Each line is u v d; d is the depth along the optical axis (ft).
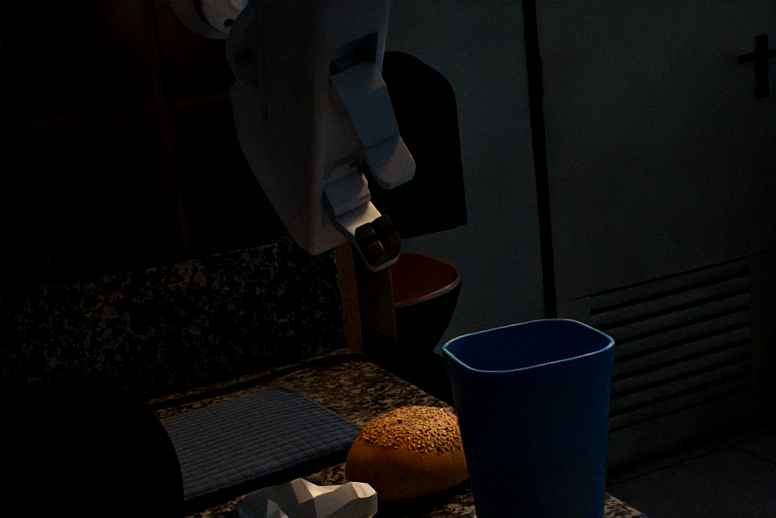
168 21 2.566
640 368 9.982
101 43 2.515
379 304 3.248
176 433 2.281
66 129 2.526
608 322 9.710
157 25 2.558
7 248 2.532
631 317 9.807
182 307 2.671
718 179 9.854
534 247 9.207
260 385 2.648
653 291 9.840
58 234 2.572
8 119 2.470
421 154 2.984
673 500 9.399
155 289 2.633
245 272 2.717
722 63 9.582
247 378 2.723
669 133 9.517
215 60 2.632
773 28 9.727
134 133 2.592
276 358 2.804
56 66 2.486
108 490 1.483
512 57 8.718
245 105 1.777
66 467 1.448
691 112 9.563
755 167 10.000
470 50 8.552
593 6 8.918
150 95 2.587
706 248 9.977
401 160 1.486
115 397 1.570
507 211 9.019
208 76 2.634
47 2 2.448
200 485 1.971
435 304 4.220
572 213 9.288
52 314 2.545
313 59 1.432
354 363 2.724
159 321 2.655
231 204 2.729
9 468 1.400
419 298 4.155
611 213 9.454
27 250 2.551
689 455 10.292
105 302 2.590
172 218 2.675
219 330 2.723
